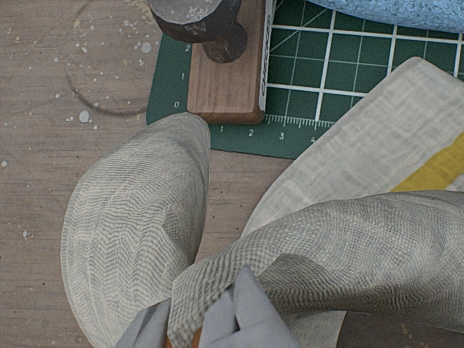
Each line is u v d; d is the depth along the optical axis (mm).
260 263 75
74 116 330
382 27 303
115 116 325
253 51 289
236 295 65
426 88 283
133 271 99
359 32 305
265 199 298
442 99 281
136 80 326
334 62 304
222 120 296
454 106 280
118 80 328
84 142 326
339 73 303
